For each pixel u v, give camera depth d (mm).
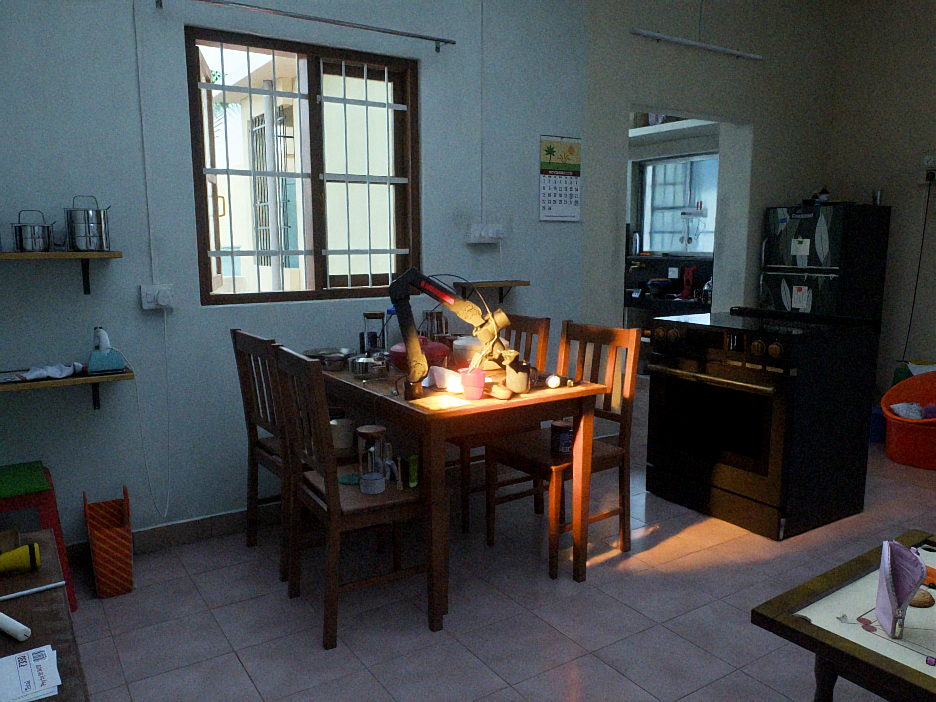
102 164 2709
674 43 4240
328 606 2247
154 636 2344
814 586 1616
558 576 2758
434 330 3347
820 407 3091
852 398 3218
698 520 3305
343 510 2223
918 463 4036
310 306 3231
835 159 5209
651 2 4099
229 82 8239
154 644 2298
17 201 2579
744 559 2901
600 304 4192
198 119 2900
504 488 3735
